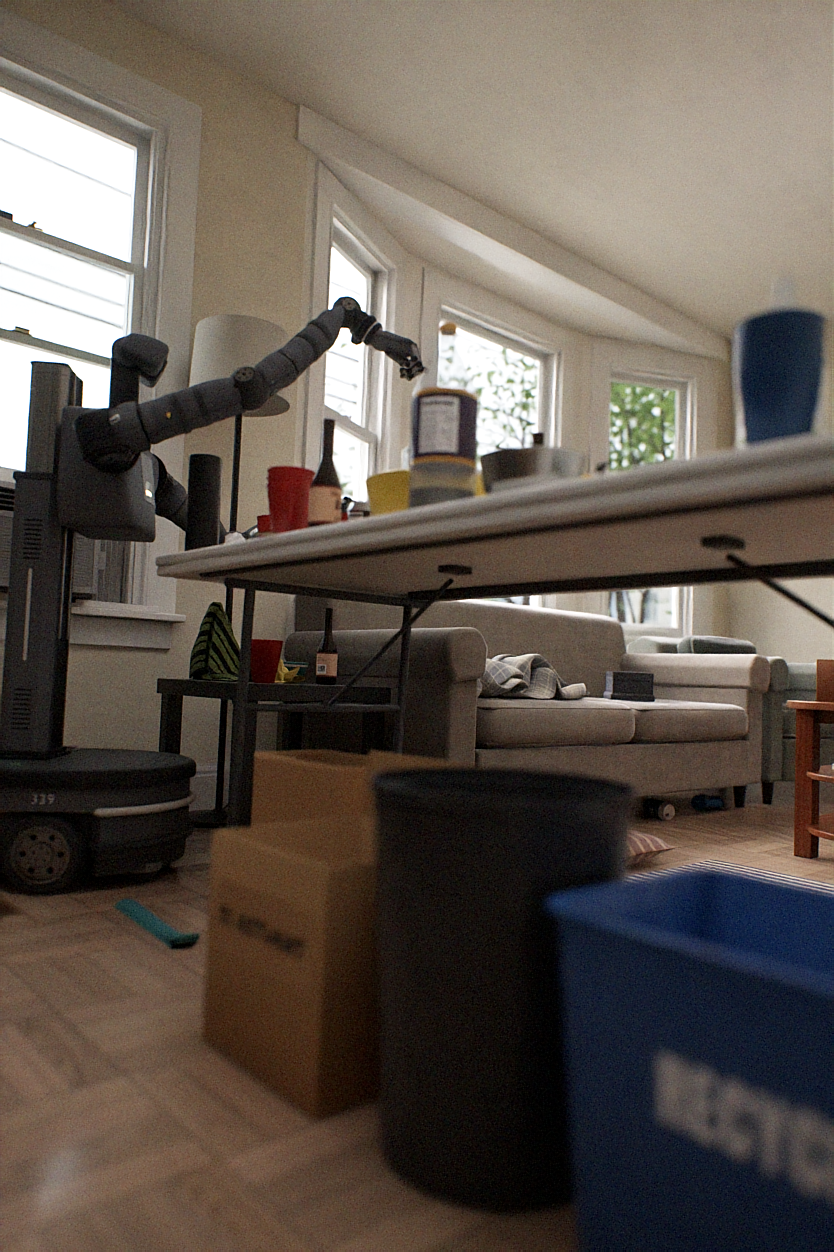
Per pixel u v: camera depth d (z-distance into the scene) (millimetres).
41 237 2688
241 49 2991
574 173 3640
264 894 1040
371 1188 816
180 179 2937
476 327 4535
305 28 2882
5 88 2660
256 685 2255
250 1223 757
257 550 1679
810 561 1541
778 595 5055
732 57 2938
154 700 2870
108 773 1837
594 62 2987
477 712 2544
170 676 2908
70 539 2096
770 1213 571
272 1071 1002
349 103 3251
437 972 801
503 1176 783
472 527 1227
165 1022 1180
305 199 3295
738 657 3595
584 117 3278
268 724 3154
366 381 3924
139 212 2936
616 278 4556
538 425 4867
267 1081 1009
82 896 1805
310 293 3324
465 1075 788
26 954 1422
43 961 1402
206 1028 1123
